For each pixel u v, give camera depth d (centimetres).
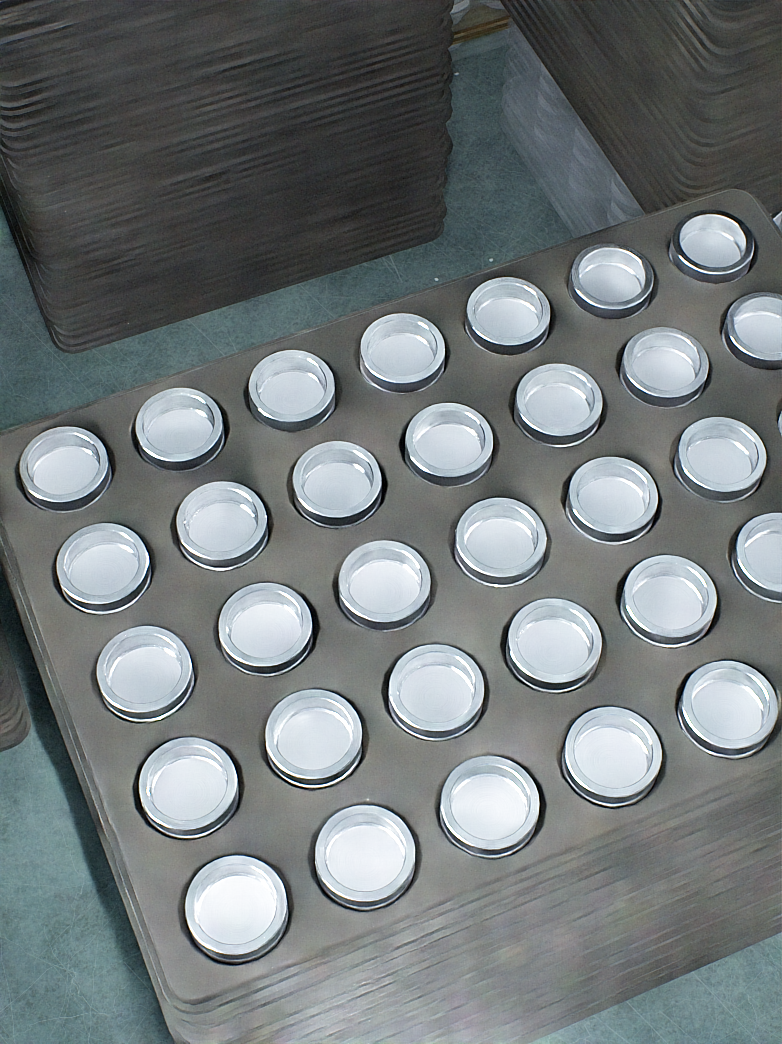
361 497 78.8
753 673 73.3
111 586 76.4
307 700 72.8
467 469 78.2
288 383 81.9
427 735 72.4
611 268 85.4
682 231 85.4
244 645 75.0
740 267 84.1
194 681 74.7
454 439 80.4
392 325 82.6
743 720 73.4
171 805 71.4
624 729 73.1
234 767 71.1
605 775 72.2
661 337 82.3
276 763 71.2
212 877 69.3
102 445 78.7
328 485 79.1
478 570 75.7
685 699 72.6
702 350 81.5
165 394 80.1
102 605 74.9
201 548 76.1
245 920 69.0
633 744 72.9
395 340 83.1
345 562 75.8
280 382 81.9
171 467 78.9
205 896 69.5
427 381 81.1
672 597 76.3
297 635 75.3
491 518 78.2
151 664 74.6
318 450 78.7
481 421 79.5
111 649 73.6
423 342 83.1
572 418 81.0
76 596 74.9
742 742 71.7
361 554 76.0
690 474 78.1
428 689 74.1
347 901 68.7
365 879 69.9
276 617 75.7
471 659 73.5
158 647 74.9
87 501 77.9
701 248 86.0
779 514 77.1
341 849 70.5
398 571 76.9
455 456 79.9
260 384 81.4
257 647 75.0
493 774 72.0
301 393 81.6
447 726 72.0
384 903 69.2
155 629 74.1
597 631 74.2
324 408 79.9
